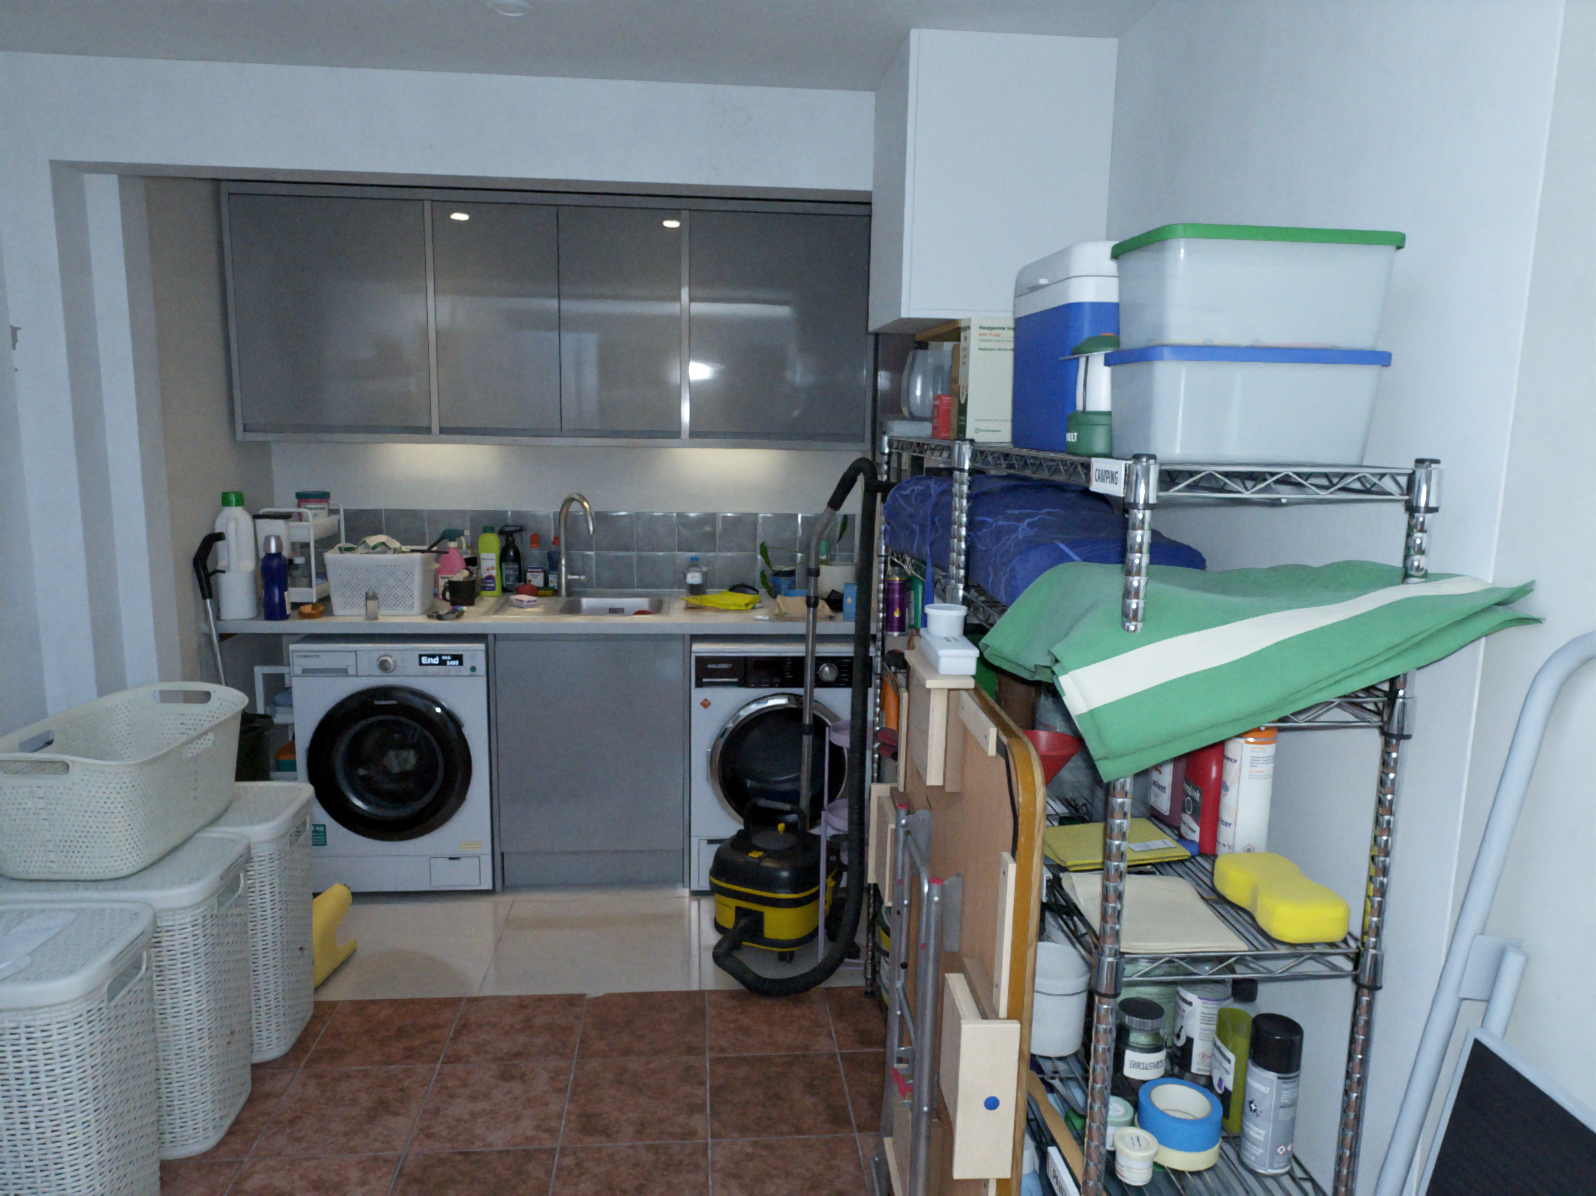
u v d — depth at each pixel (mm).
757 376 3730
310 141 2596
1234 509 1792
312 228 3529
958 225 2321
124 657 2901
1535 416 1154
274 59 2531
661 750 3642
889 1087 2106
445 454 4042
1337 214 1507
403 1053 2743
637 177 2674
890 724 2881
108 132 2555
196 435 3384
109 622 2826
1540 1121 1039
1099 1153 1331
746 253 3659
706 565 4187
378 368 3618
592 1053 2758
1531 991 1157
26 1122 1904
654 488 4129
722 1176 2322
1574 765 1102
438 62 2530
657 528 4147
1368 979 1320
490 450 4053
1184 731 1181
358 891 3613
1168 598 1262
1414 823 1342
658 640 3581
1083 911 1408
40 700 2733
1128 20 2184
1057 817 2293
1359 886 1453
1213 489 1386
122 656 2891
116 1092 2017
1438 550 1301
